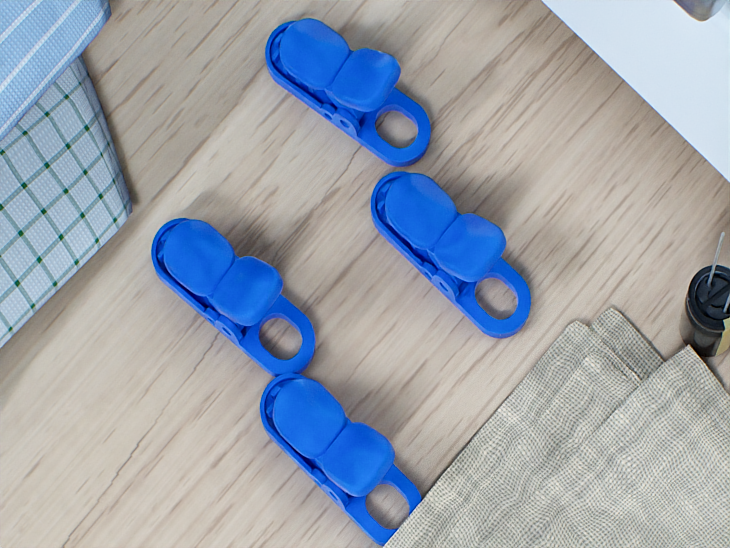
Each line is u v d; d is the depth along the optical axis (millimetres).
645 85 591
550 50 620
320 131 614
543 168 612
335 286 603
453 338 599
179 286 598
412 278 604
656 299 602
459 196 609
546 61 620
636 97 617
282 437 590
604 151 613
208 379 596
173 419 594
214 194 609
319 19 622
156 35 621
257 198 609
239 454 591
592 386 593
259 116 615
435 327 600
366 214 608
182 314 601
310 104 613
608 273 604
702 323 578
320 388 582
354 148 613
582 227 607
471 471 587
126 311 601
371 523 583
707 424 590
